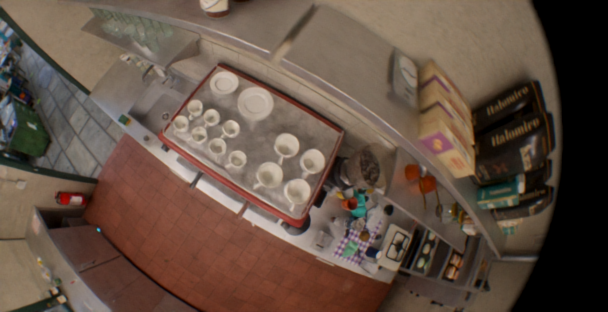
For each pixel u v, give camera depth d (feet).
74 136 6.925
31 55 10.101
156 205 6.072
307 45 0.965
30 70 9.166
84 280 2.652
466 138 0.618
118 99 4.143
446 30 0.556
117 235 5.603
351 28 1.053
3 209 1.806
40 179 3.317
